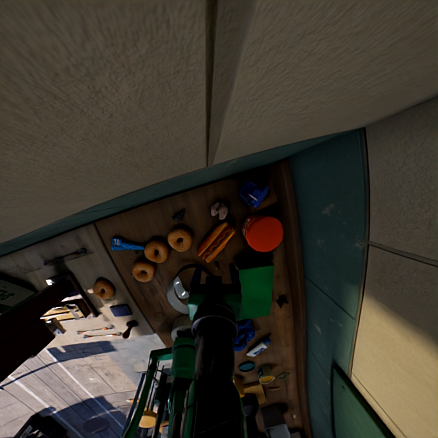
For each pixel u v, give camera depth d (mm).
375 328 183
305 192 290
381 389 199
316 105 57
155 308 453
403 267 134
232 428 54
